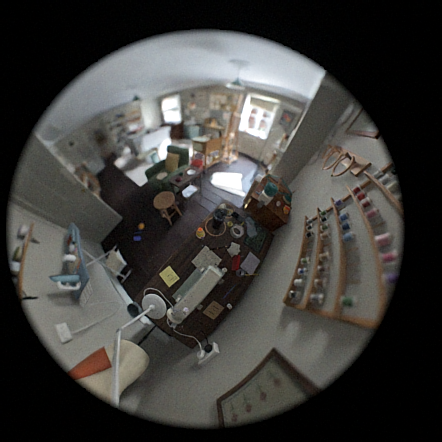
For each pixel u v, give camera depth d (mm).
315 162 478
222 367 168
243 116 1735
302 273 249
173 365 302
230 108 1663
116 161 2808
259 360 122
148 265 1315
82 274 410
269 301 343
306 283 221
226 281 615
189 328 464
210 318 503
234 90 1076
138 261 1324
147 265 1313
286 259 445
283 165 958
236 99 1312
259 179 1278
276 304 290
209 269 436
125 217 1629
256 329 261
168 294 561
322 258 185
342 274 86
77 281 353
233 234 712
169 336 876
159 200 1223
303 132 449
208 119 2347
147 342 580
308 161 643
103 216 1191
